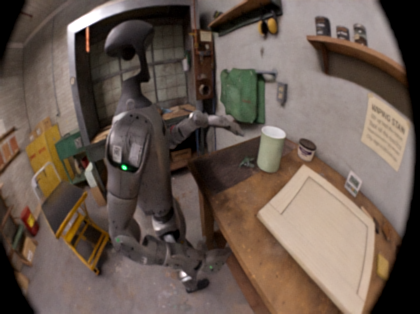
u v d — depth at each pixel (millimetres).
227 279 769
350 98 265
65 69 1053
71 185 736
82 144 1301
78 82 873
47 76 812
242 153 615
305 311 88
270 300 147
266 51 706
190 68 1625
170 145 563
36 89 680
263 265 218
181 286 739
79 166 1577
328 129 432
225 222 334
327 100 404
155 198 317
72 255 651
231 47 1041
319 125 486
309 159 495
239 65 1018
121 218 184
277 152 440
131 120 196
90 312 299
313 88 471
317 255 157
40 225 618
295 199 315
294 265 190
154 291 679
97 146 1120
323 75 387
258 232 292
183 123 455
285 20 471
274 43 620
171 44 1571
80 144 1267
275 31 549
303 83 525
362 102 199
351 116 280
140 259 209
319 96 447
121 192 175
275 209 299
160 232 415
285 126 731
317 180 343
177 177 1873
